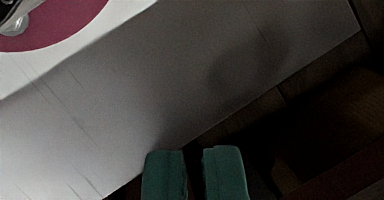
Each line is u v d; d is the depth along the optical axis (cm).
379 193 21.5
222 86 35.6
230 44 34.4
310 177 60.0
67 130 35.0
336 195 29.7
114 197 48.5
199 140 78.6
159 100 35.2
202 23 33.5
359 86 70.8
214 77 35.2
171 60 34.2
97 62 33.4
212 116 36.4
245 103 36.4
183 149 81.1
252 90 36.1
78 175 36.6
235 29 34.1
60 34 27.9
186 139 36.8
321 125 68.4
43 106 34.0
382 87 66.6
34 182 36.2
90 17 27.8
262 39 34.7
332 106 70.9
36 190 36.5
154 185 10.6
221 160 11.3
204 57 34.5
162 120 35.9
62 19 27.6
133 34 33.1
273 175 65.6
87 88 34.0
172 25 33.2
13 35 27.3
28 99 33.7
